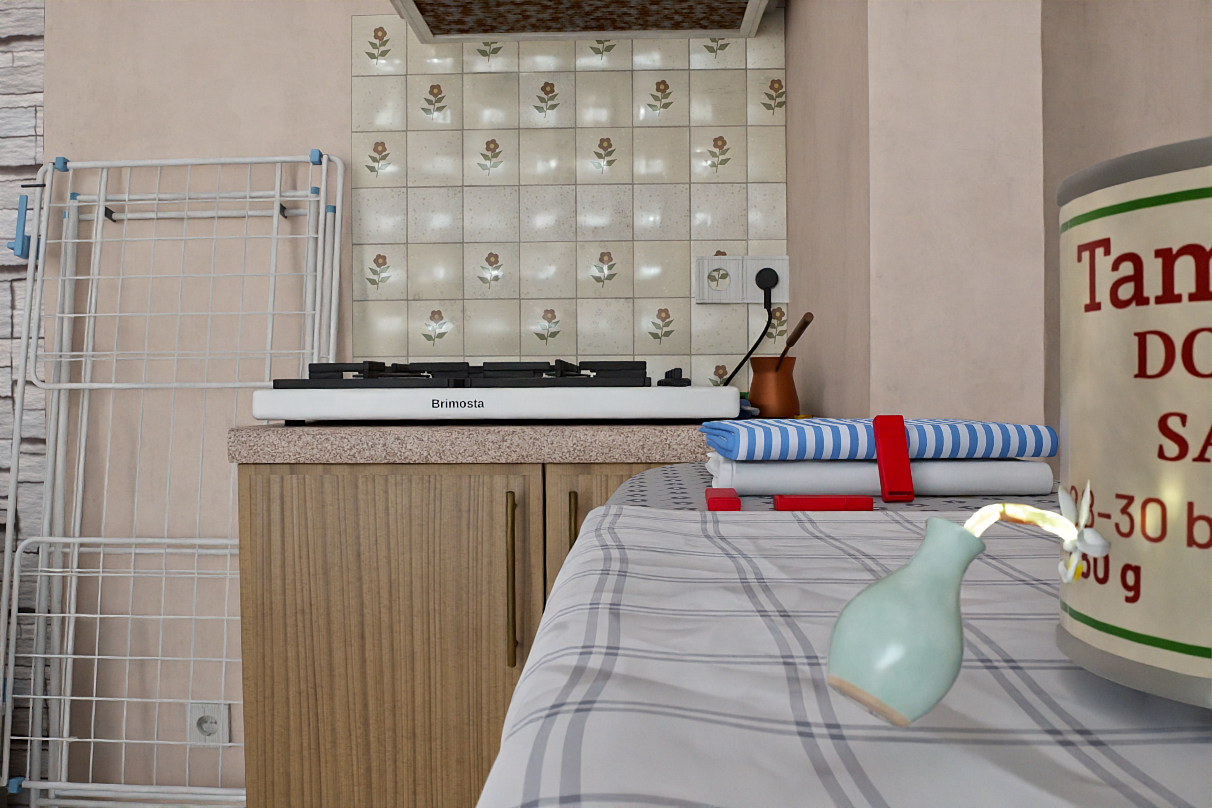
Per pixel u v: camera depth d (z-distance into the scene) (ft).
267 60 5.489
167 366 5.549
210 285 5.530
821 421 2.345
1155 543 0.656
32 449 5.584
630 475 3.570
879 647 0.575
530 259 5.446
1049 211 5.365
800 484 2.135
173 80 5.510
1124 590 0.680
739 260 5.371
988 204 3.505
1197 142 0.622
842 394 4.010
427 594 3.602
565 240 5.441
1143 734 0.662
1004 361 3.516
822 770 0.607
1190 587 0.634
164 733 5.601
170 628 5.585
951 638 0.580
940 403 3.527
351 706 3.624
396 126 5.454
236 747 5.588
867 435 2.104
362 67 5.453
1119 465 0.684
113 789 4.886
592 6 4.946
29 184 5.343
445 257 5.462
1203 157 0.622
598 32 5.324
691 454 3.493
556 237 5.439
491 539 3.589
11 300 5.568
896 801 0.563
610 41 5.404
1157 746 0.639
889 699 0.572
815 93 4.535
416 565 3.601
